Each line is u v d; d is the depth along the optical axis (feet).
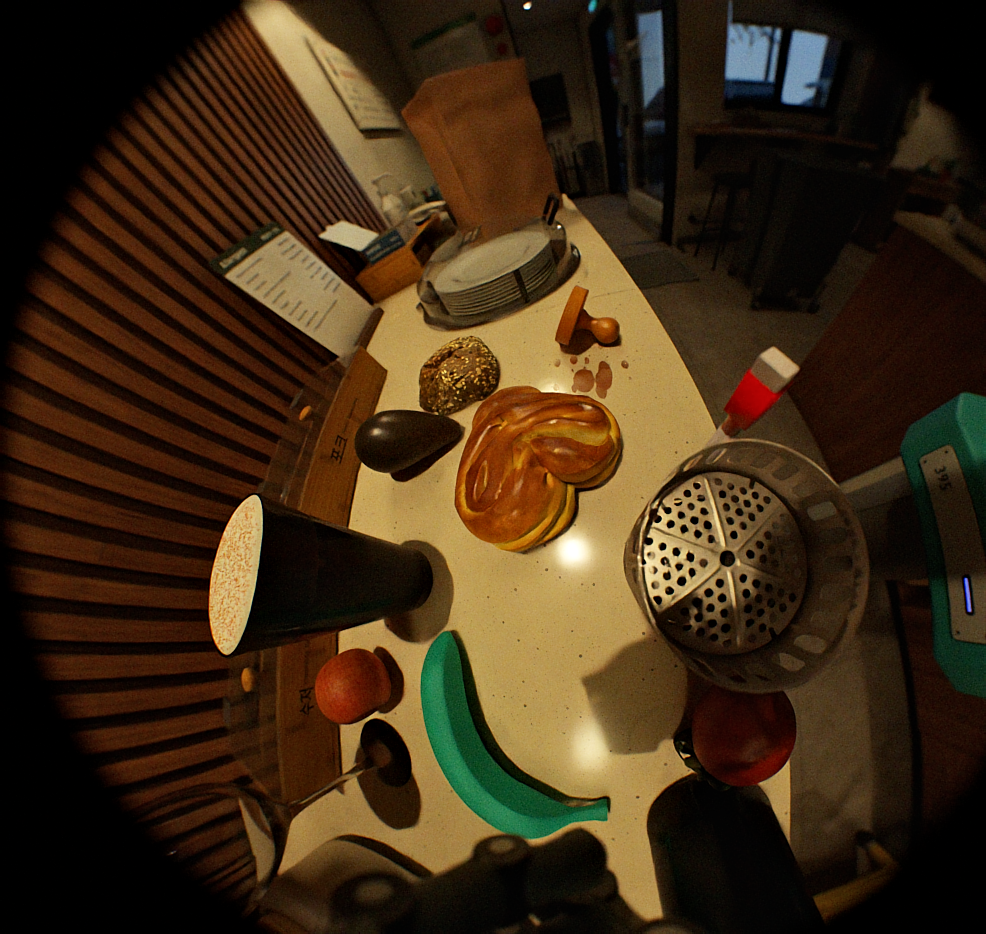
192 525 0.613
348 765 0.445
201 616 0.550
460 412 0.897
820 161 1.626
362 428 0.682
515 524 0.520
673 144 3.392
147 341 0.436
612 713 0.412
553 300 1.047
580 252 1.211
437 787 0.392
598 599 0.531
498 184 1.284
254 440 0.935
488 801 0.293
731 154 3.269
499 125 0.984
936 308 0.806
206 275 0.616
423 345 1.205
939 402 0.986
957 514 0.275
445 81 0.654
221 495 0.764
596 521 0.608
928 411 1.107
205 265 0.615
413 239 1.541
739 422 0.295
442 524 0.725
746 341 3.812
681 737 0.333
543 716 0.442
